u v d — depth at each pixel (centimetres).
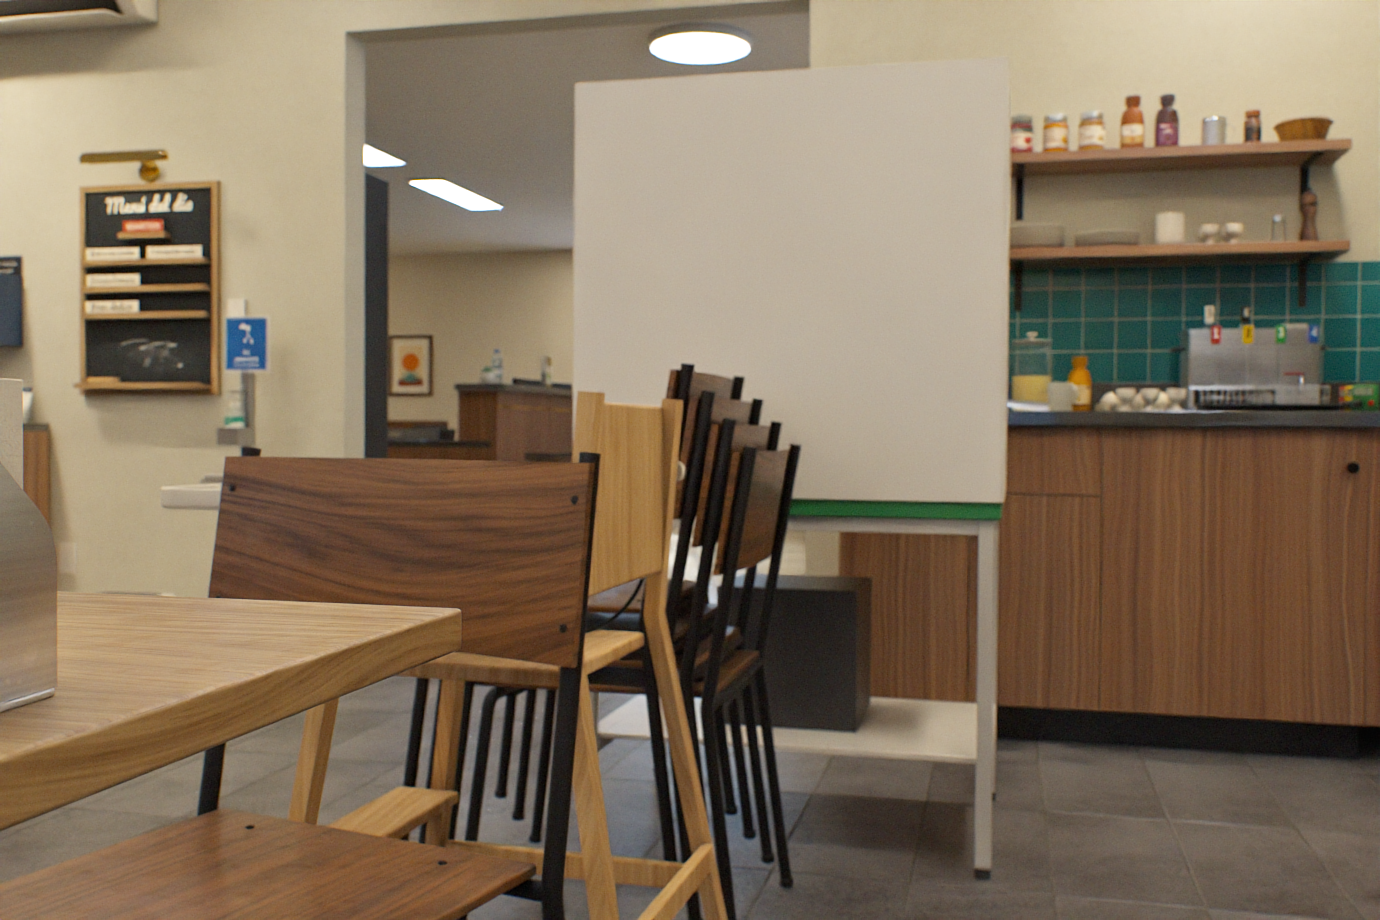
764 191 253.7
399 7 463.1
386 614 72.9
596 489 124.5
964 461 245.2
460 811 289.5
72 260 497.4
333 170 470.5
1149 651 347.8
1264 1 395.2
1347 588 335.9
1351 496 335.3
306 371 474.6
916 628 362.5
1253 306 397.4
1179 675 346.2
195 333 483.9
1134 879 248.2
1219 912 231.4
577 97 262.8
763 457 207.5
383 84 707.3
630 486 165.0
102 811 288.1
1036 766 332.3
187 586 488.2
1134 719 354.8
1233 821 286.1
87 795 44.8
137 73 489.0
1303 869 254.7
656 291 259.5
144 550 492.3
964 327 244.8
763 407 254.6
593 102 262.0
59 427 500.2
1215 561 343.5
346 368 472.3
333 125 470.1
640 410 168.7
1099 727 357.0
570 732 121.1
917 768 329.5
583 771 146.0
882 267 248.3
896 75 247.0
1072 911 231.3
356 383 479.7
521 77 691.4
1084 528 351.2
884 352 248.5
